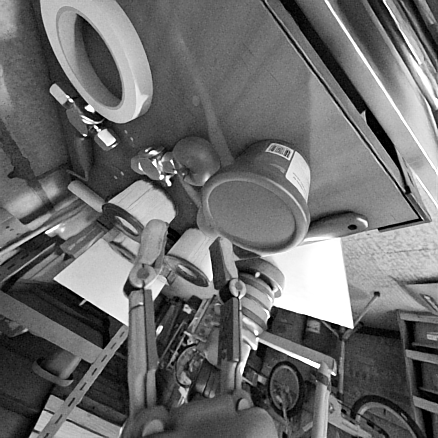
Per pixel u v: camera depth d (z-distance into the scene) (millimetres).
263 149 157
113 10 152
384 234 1159
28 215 469
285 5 389
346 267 1526
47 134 337
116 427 2550
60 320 758
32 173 377
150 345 67
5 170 324
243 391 72
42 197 460
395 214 173
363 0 380
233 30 134
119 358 5725
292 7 387
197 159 184
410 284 1269
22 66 234
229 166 134
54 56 229
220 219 177
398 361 1676
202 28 142
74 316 954
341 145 154
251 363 2153
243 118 176
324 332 2107
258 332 475
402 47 352
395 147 212
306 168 163
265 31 127
